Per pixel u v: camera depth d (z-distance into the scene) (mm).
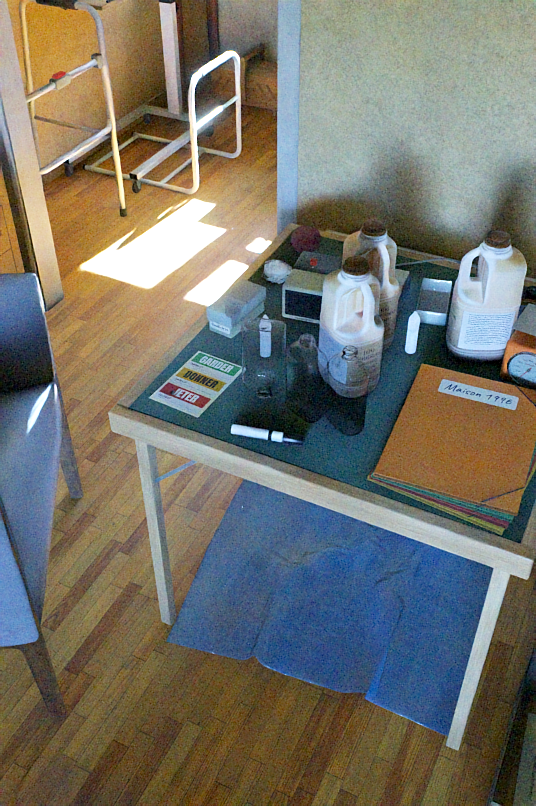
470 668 1619
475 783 1762
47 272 2976
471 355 1685
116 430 1617
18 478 1788
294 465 1491
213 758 1802
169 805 1728
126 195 3708
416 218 2158
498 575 1429
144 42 4149
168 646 2007
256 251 3355
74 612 2079
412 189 2115
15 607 1586
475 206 2067
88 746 1822
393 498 1430
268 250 2033
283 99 2111
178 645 2009
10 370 1961
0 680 1940
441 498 1407
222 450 1516
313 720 1867
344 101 2055
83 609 2086
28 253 2880
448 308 1851
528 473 1452
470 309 1616
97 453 2497
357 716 1874
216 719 1868
